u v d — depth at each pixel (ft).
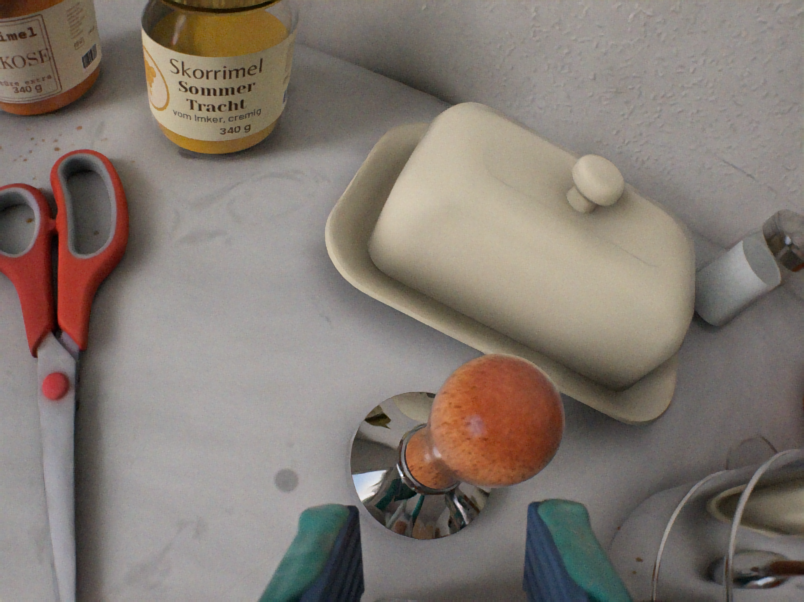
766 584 0.374
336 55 1.033
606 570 0.257
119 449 0.564
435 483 0.545
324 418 0.649
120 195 0.687
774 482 0.442
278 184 0.810
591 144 1.004
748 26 0.676
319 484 0.607
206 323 0.670
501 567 0.605
